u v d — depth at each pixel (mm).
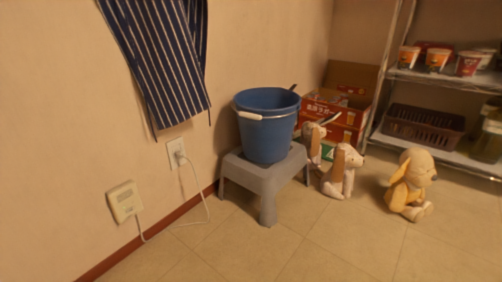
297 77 1493
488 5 1170
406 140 1304
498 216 1009
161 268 819
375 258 846
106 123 675
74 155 635
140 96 730
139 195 832
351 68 1656
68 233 682
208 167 1077
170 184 929
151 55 663
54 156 600
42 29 514
